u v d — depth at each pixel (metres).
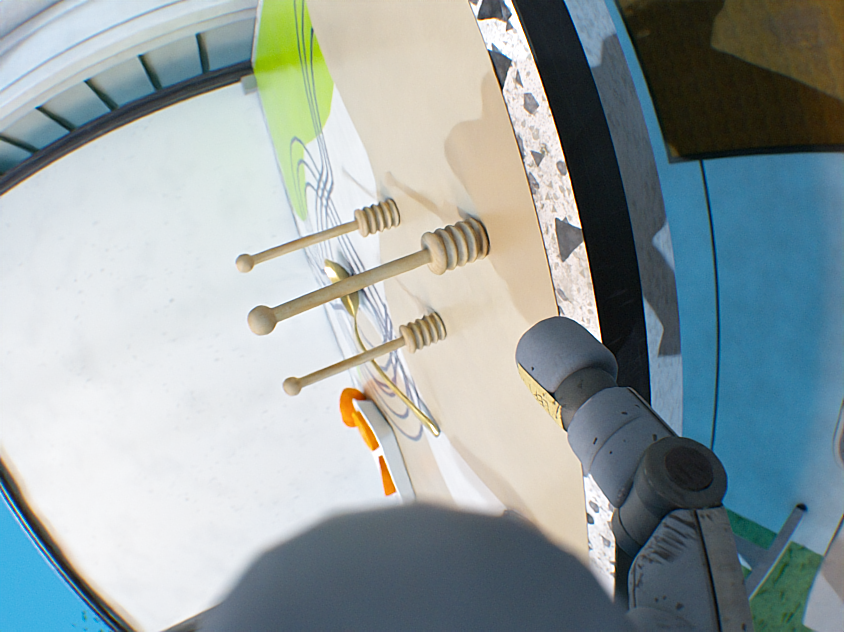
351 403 0.712
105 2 0.381
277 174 0.726
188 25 0.496
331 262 0.467
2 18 0.246
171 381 0.702
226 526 0.772
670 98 0.698
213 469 0.757
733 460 0.858
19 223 0.523
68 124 0.617
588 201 0.136
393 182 0.267
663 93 0.708
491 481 0.313
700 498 0.063
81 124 0.657
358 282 0.177
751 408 0.776
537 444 0.222
